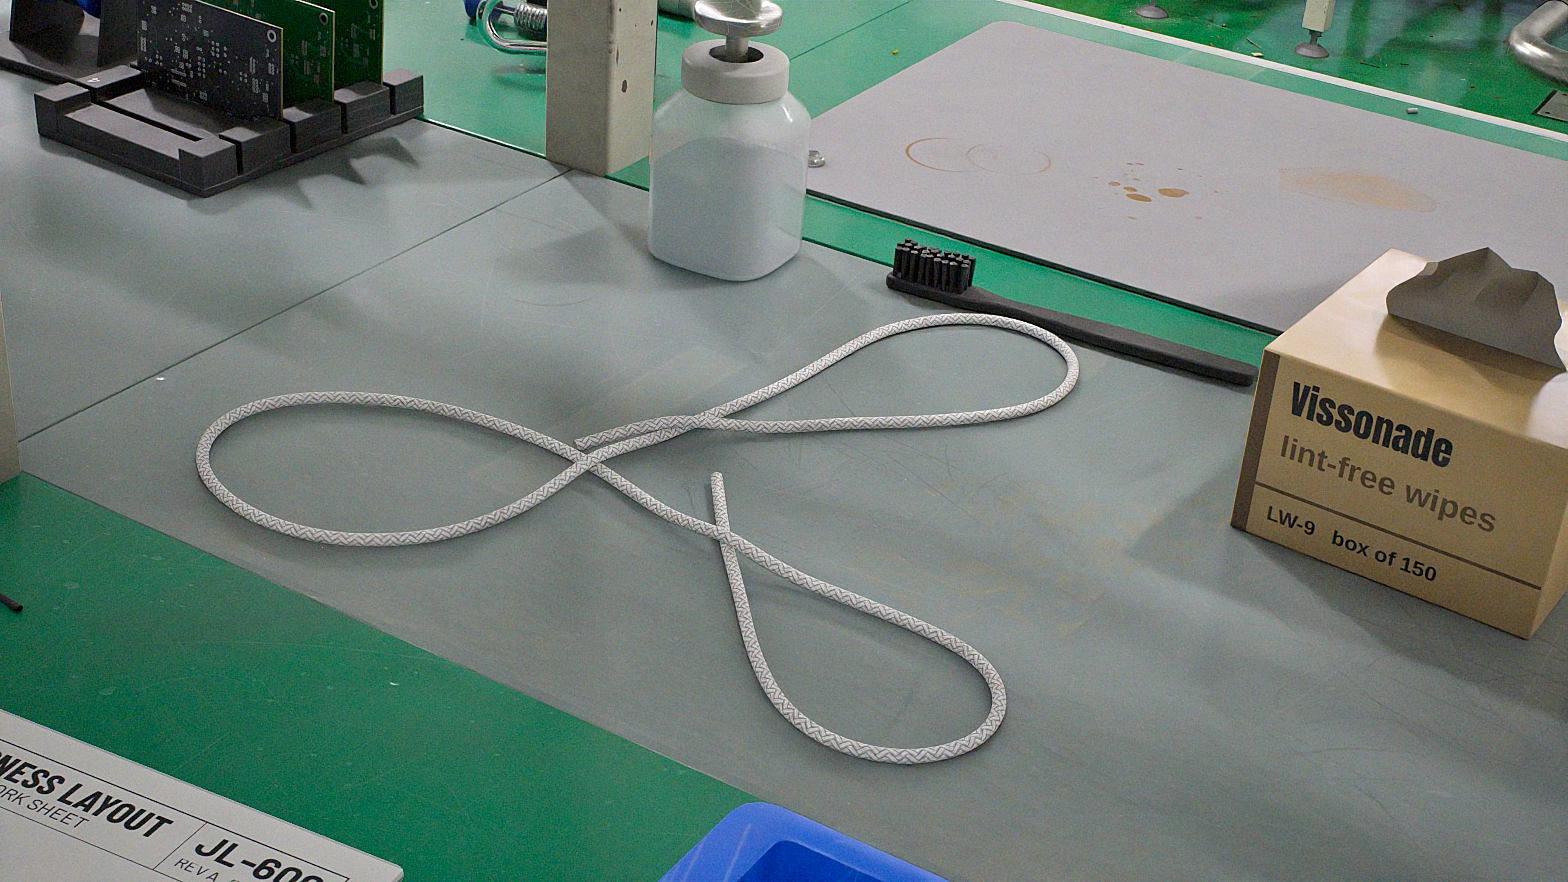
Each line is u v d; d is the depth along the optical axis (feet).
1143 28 12.708
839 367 2.993
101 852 2.023
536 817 2.119
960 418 2.862
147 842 2.040
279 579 2.451
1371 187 3.668
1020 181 3.584
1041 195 3.538
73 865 2.005
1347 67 12.356
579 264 3.222
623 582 2.494
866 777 2.214
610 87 3.445
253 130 3.400
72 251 3.143
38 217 3.235
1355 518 2.587
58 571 2.429
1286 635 2.493
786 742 2.256
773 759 2.229
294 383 2.848
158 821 2.067
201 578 2.436
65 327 2.939
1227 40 12.624
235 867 2.018
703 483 2.698
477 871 2.046
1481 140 3.900
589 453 2.743
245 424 2.747
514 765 2.187
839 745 2.237
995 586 2.541
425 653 2.342
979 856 2.120
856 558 2.572
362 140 3.577
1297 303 3.245
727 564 2.517
